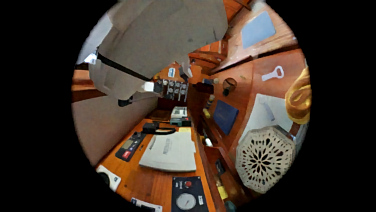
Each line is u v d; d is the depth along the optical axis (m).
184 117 0.481
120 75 0.055
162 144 0.234
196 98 0.848
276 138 0.070
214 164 0.344
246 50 1.007
